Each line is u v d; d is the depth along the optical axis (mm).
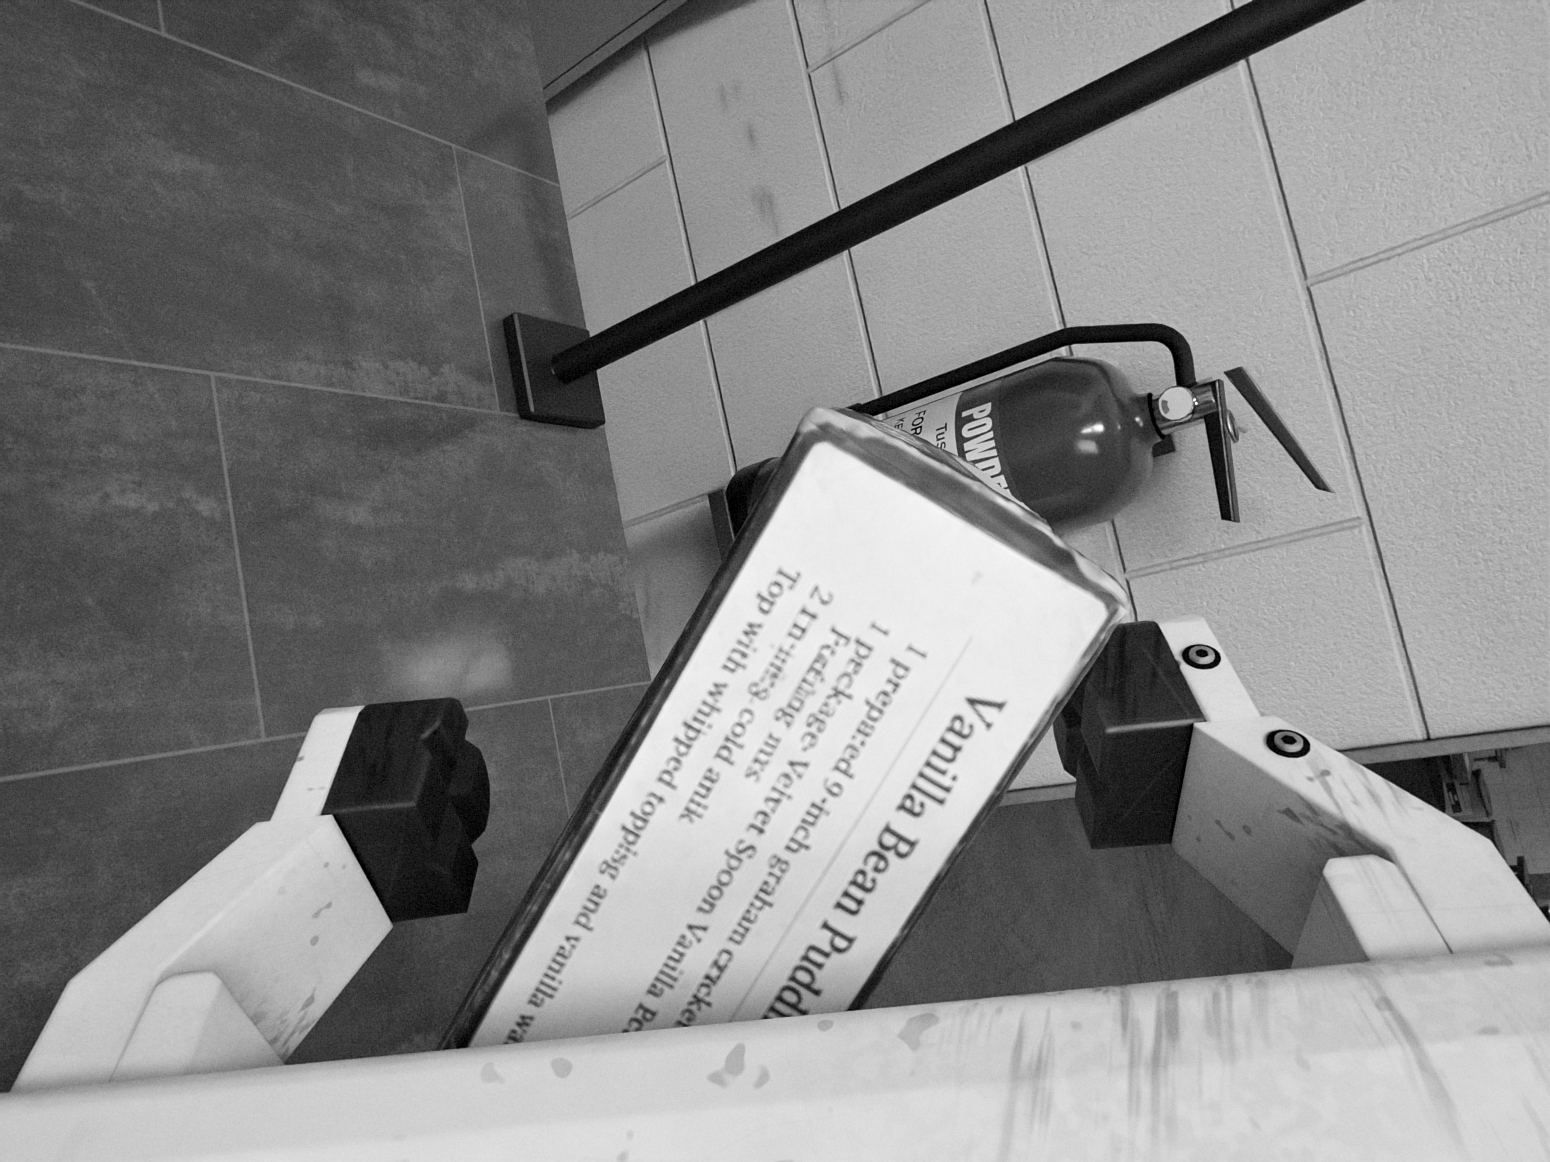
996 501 93
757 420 1216
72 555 398
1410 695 860
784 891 99
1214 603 942
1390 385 858
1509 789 8436
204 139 480
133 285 439
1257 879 100
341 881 105
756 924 100
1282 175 896
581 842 100
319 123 533
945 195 473
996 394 888
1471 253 823
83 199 430
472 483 561
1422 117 837
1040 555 93
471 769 120
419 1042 466
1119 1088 65
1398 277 851
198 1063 83
